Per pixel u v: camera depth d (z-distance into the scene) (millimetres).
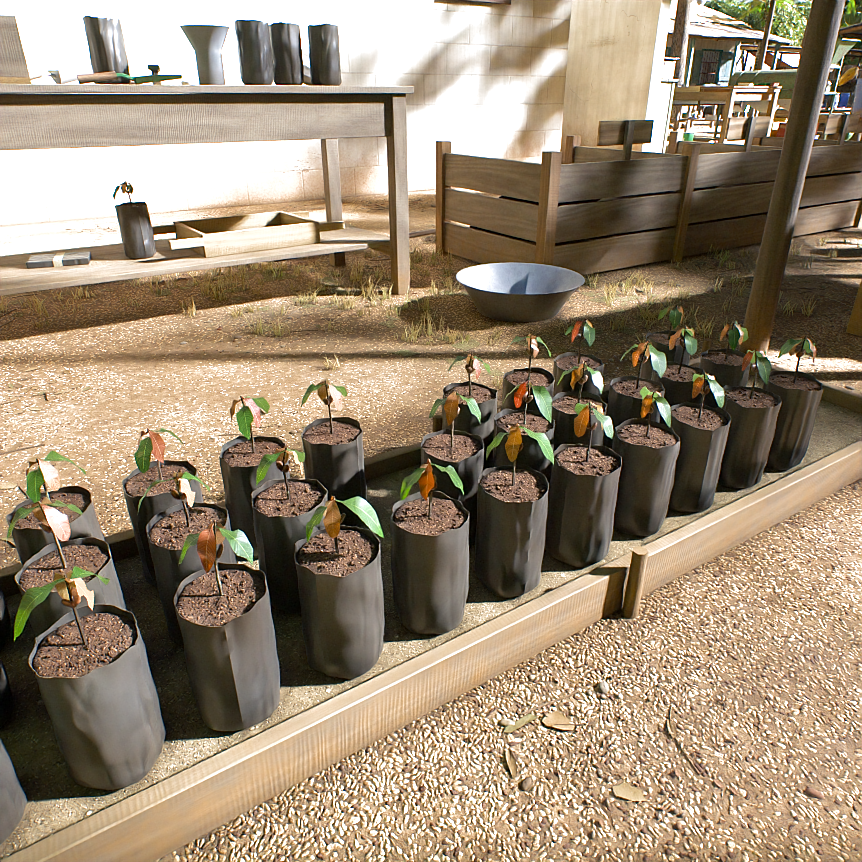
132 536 1146
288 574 984
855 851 757
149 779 782
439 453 1114
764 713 925
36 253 2568
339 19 4979
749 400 1303
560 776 840
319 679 916
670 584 1169
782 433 1379
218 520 939
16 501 1406
